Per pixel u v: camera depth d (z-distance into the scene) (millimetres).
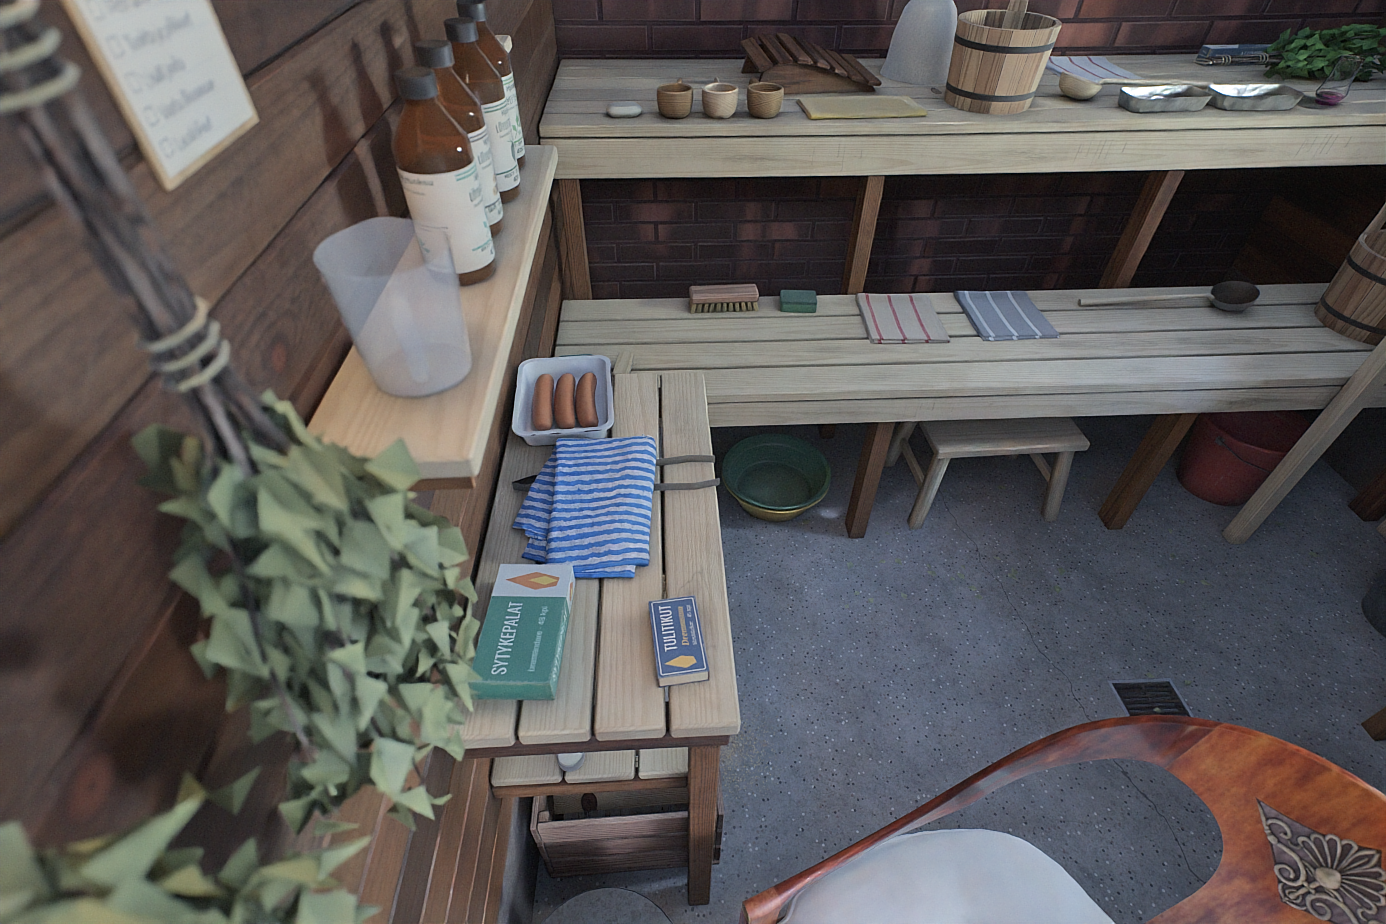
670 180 2291
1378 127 1715
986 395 1650
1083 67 1978
